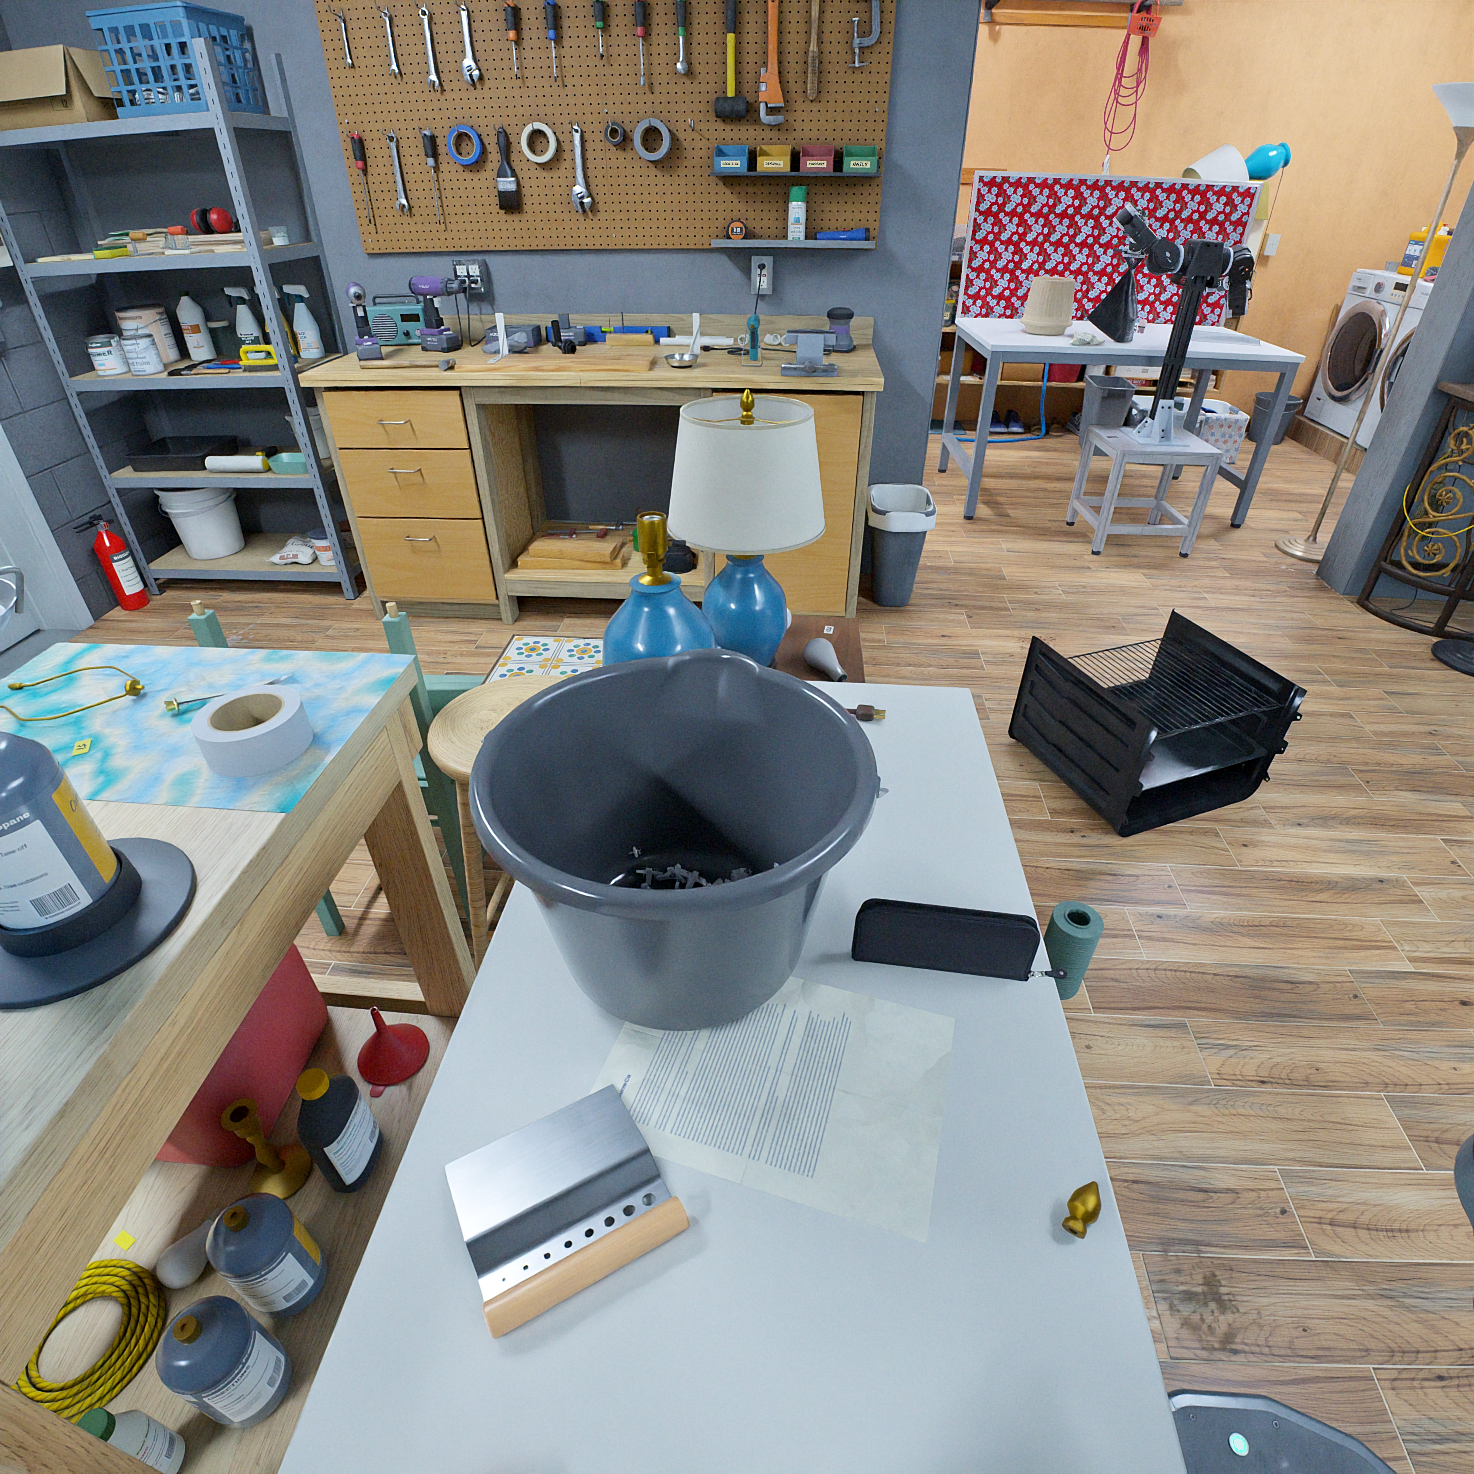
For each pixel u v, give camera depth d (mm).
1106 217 3806
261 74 2496
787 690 786
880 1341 536
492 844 597
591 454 3172
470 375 2437
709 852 912
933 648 2843
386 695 1004
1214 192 3704
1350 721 2469
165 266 2493
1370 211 4551
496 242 2730
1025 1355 527
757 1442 490
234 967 737
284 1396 921
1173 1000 1629
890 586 3047
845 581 2759
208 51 2150
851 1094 688
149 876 716
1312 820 2084
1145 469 4612
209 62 2159
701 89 2430
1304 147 4407
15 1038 589
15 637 2881
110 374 2760
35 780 594
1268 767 2101
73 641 2914
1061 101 4408
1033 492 4245
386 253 2797
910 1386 514
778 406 1337
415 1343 533
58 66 2197
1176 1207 1291
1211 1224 1267
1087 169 4589
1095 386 4580
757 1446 488
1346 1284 1184
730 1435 493
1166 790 2178
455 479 2657
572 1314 550
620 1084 696
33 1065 571
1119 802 1984
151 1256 1045
